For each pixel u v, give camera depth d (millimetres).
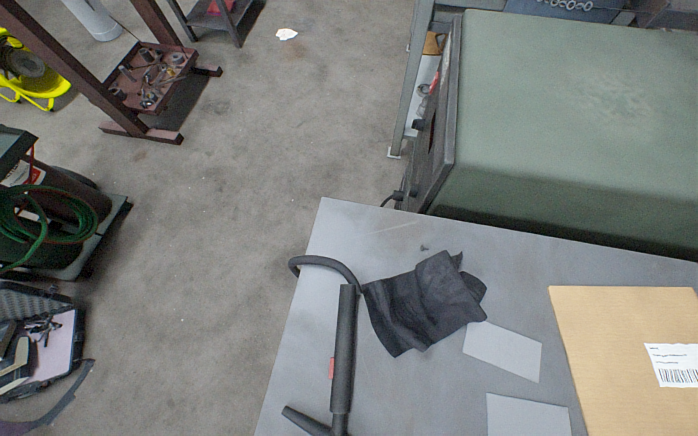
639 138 381
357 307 369
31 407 1023
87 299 1188
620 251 404
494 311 367
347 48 1907
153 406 1026
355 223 421
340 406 301
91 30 1864
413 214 428
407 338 310
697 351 343
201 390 1048
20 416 1011
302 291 377
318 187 1431
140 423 1004
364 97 1708
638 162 363
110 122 1548
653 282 385
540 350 345
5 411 1017
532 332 357
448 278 342
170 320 1153
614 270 392
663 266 395
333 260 373
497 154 368
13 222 857
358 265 393
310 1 2146
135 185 1432
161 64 1582
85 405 1026
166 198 1400
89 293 1199
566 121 393
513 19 496
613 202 375
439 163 406
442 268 350
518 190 393
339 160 1505
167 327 1142
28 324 1090
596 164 362
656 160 365
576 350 343
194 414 1016
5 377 976
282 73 1797
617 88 422
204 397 1039
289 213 1367
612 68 441
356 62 1846
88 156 1508
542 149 372
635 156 367
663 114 400
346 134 1582
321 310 367
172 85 1476
